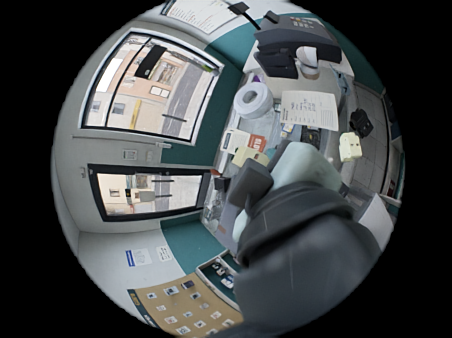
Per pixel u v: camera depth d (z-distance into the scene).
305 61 0.129
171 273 0.750
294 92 0.255
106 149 0.583
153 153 1.083
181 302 0.338
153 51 0.429
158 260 0.855
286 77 0.252
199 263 1.109
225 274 1.009
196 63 2.136
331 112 0.175
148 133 1.011
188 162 1.516
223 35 0.549
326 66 0.122
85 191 0.352
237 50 0.847
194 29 0.392
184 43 0.589
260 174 0.061
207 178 1.952
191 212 1.938
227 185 0.407
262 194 0.063
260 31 0.130
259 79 0.349
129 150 0.816
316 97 0.202
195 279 0.790
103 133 0.495
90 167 0.427
